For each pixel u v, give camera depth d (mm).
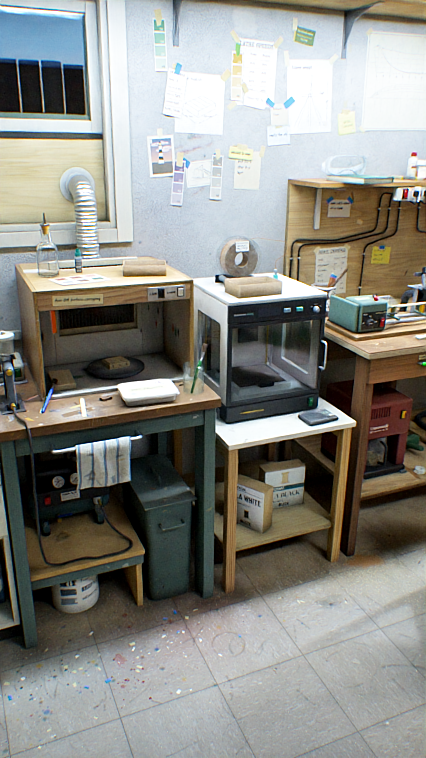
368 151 2612
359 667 1985
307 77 2395
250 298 2089
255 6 2229
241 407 2201
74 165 2208
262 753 1702
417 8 2286
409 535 2655
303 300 2153
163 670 1961
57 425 1778
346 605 2249
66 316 2176
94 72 2133
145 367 2182
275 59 2322
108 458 1850
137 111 2190
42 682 1911
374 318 2307
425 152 2727
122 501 2702
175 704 1844
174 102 2225
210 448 2054
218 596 2282
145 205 2313
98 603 2238
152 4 2093
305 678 1941
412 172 2632
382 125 2595
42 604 2229
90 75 2132
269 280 2209
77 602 2175
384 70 2514
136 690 1889
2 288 2210
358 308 2273
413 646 2072
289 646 2063
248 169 2426
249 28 2247
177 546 2196
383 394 2519
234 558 2256
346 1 2191
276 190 2505
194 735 1750
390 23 2458
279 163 2470
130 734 1749
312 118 2460
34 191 2184
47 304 1825
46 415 1824
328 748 1719
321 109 2462
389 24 2457
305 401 2307
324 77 2423
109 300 1896
